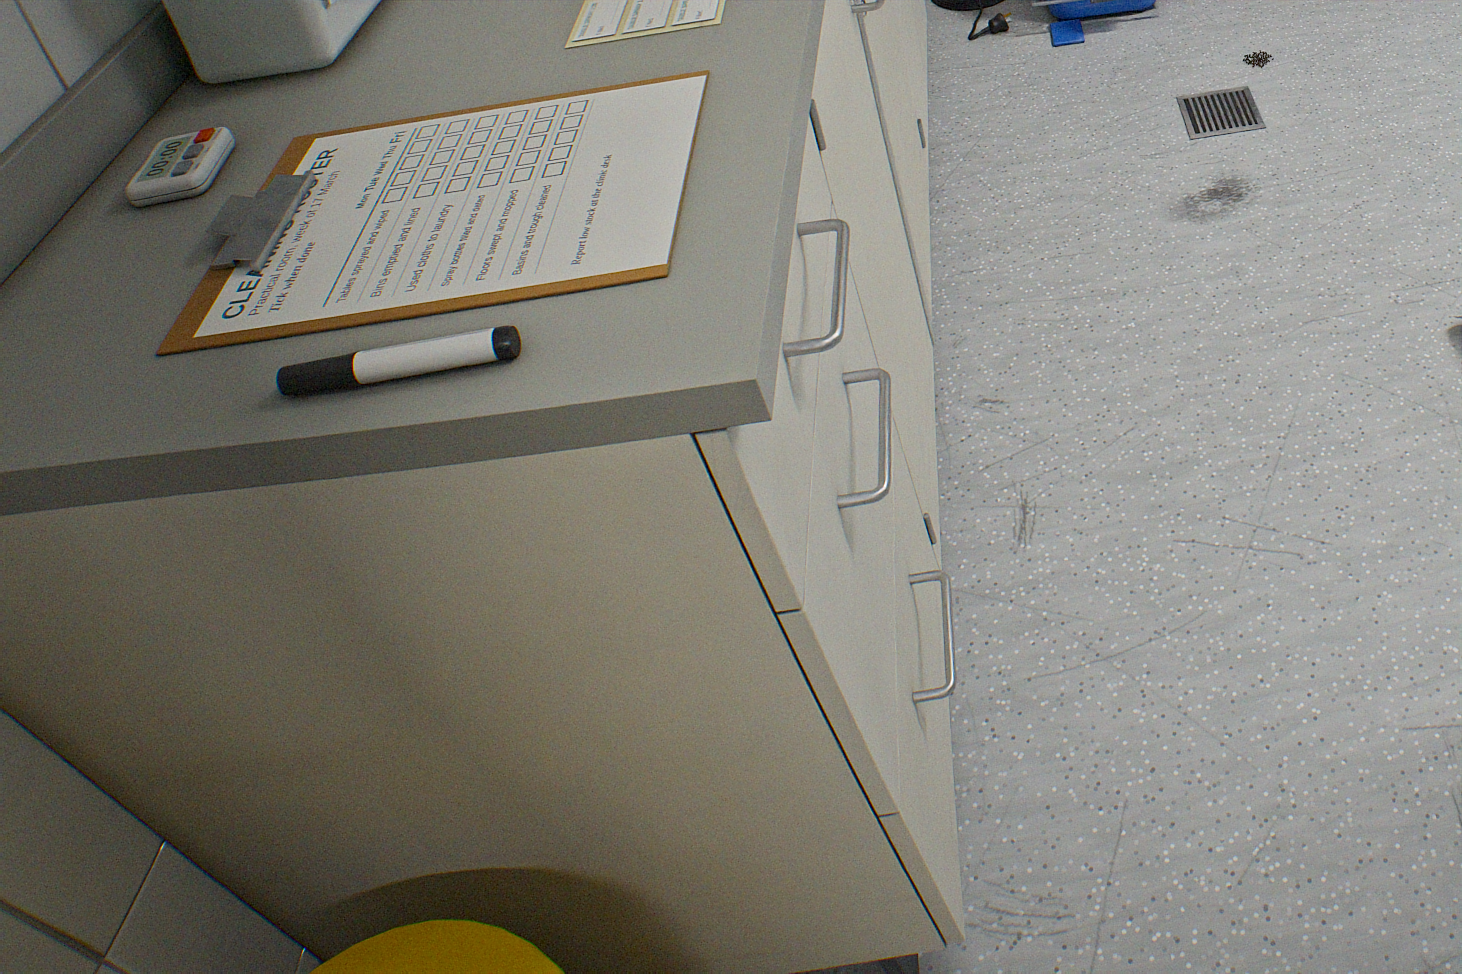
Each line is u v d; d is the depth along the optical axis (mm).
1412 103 2365
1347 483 1580
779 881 851
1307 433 1658
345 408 557
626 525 616
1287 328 1840
